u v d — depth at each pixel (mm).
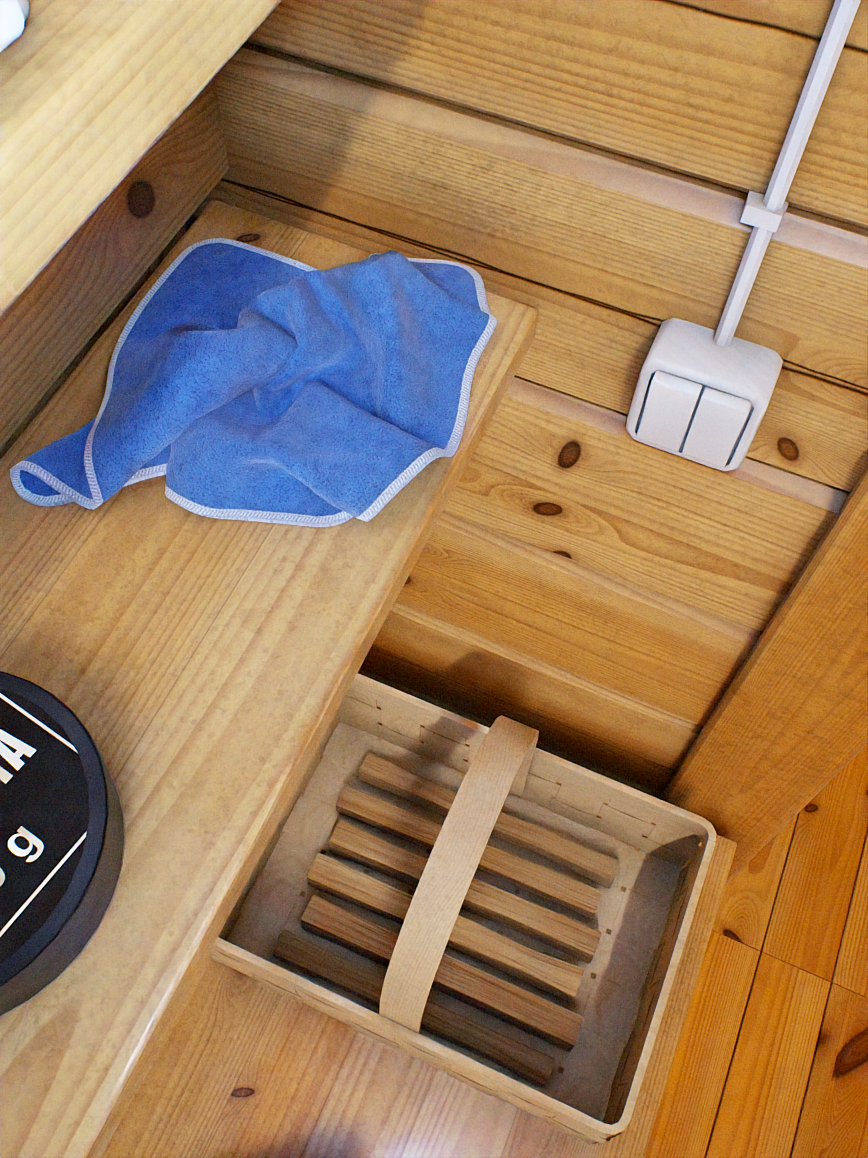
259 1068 849
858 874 1484
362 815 935
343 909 889
